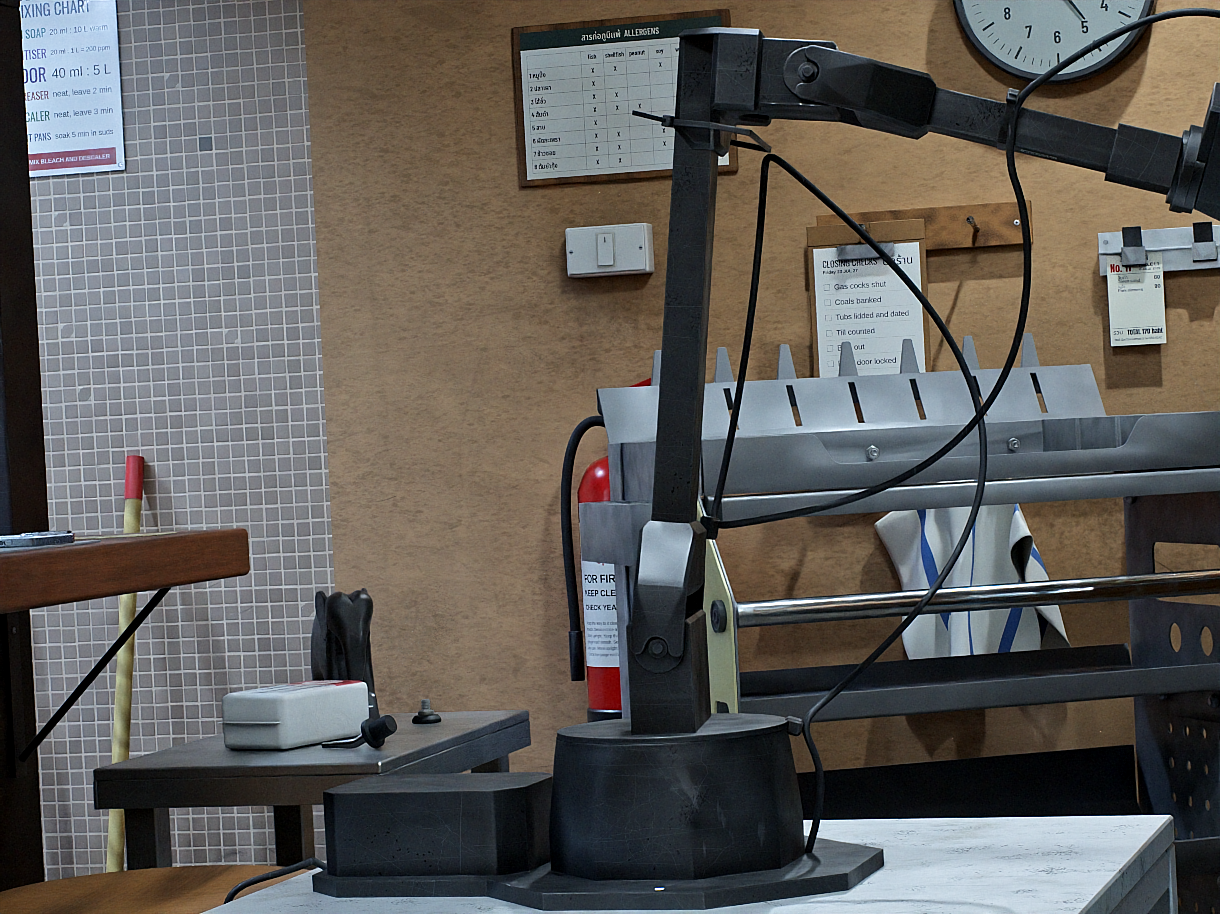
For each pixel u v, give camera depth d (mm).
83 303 4685
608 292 4473
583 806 1620
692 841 1596
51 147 4689
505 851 1653
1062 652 3820
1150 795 3806
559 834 1646
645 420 3723
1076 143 1611
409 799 1664
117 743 4547
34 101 4695
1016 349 1639
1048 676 3433
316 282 4588
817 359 4341
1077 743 4315
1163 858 1775
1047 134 1613
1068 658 3820
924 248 4300
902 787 3764
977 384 3865
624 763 1606
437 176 4535
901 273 1735
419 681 4561
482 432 4527
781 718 1669
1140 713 3821
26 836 3640
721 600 3255
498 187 4512
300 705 3166
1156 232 4254
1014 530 4197
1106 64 4244
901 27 4354
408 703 4567
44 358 4703
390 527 4567
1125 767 3840
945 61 4340
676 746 1601
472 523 4534
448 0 4525
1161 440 3470
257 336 4614
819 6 4384
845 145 4379
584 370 4485
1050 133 1613
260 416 4616
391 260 4557
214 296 4630
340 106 4571
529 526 4512
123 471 4674
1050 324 4311
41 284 4702
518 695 4523
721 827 1604
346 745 3131
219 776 3035
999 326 4329
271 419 4611
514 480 4516
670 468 1640
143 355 4661
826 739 4407
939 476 3401
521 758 4524
